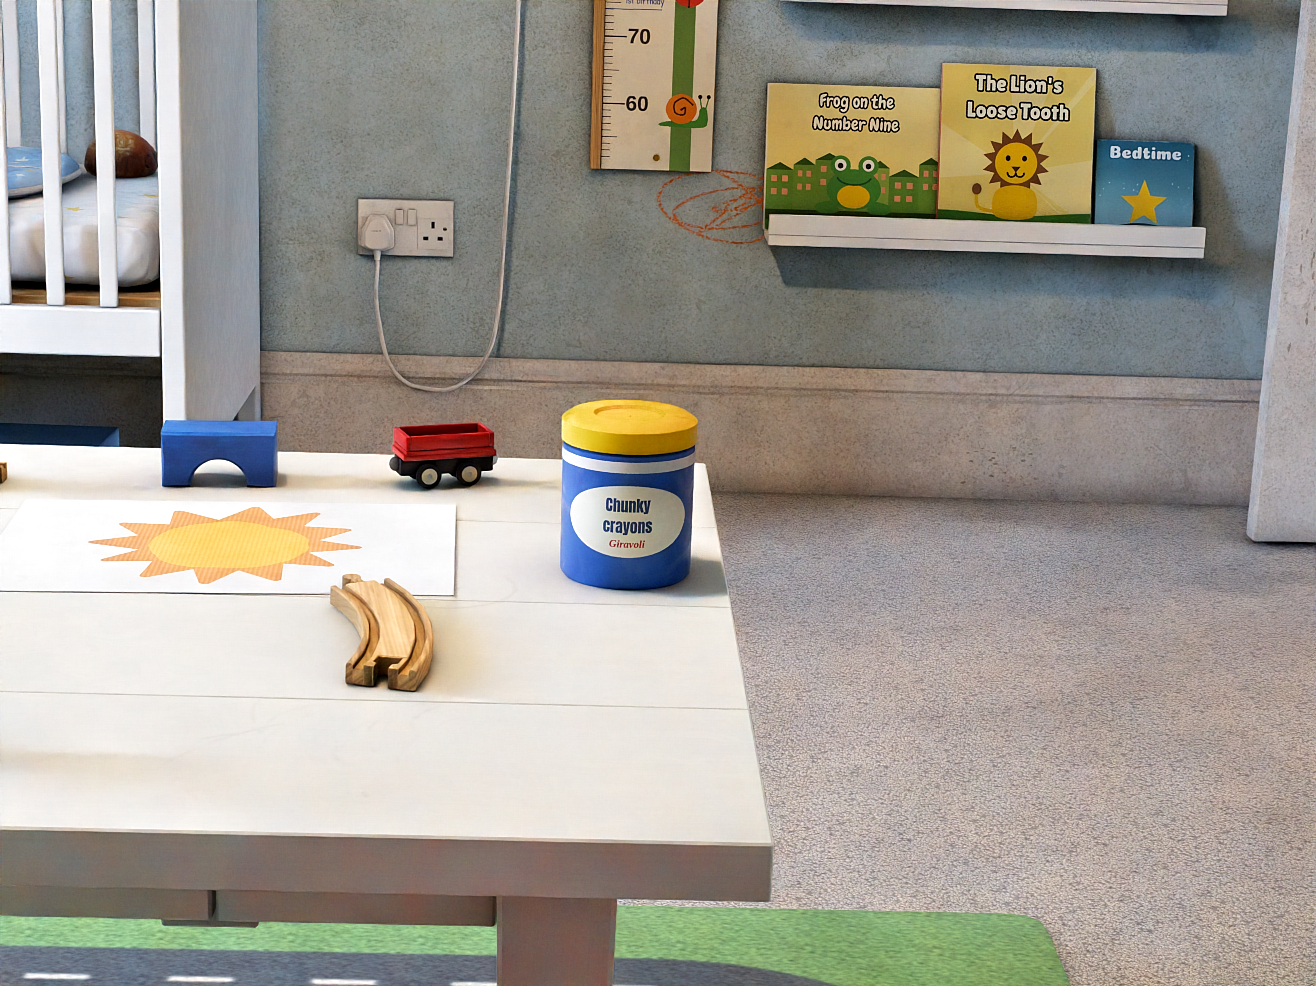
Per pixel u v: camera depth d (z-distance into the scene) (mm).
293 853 1081
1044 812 2448
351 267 3587
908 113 3534
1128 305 3634
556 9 3495
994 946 2124
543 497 1668
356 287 3595
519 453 3647
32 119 3517
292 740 1192
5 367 3595
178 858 1080
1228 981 2084
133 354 2918
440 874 1085
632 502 1444
